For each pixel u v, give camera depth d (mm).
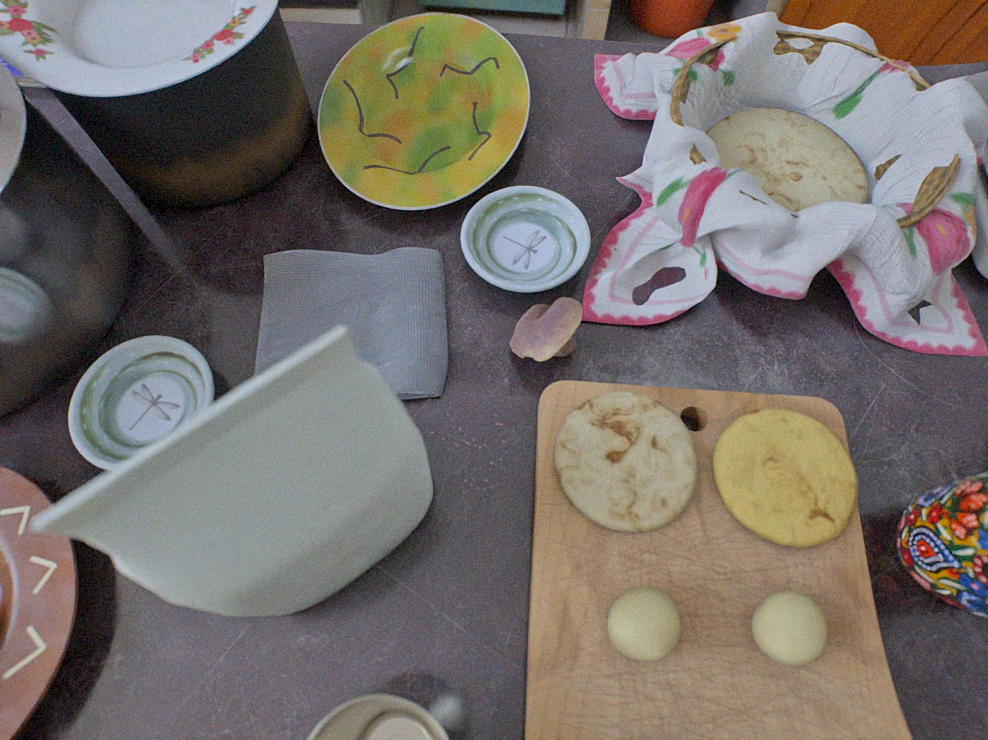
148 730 324
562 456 363
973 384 411
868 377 414
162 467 196
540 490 363
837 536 350
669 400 388
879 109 447
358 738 311
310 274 443
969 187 407
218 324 434
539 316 406
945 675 335
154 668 337
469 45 538
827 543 348
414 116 517
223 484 213
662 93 437
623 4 1799
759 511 348
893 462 387
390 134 508
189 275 453
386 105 523
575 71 548
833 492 352
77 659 339
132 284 450
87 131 421
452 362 420
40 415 404
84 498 181
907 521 345
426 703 330
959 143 401
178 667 337
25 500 359
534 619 332
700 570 343
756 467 359
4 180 322
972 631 344
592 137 512
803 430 369
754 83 490
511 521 373
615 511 349
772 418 373
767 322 433
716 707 312
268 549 234
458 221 474
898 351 422
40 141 358
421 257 447
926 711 328
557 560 345
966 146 400
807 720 309
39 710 330
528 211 464
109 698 330
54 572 341
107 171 499
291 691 332
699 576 341
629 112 513
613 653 324
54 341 387
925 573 331
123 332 432
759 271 408
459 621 348
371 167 474
